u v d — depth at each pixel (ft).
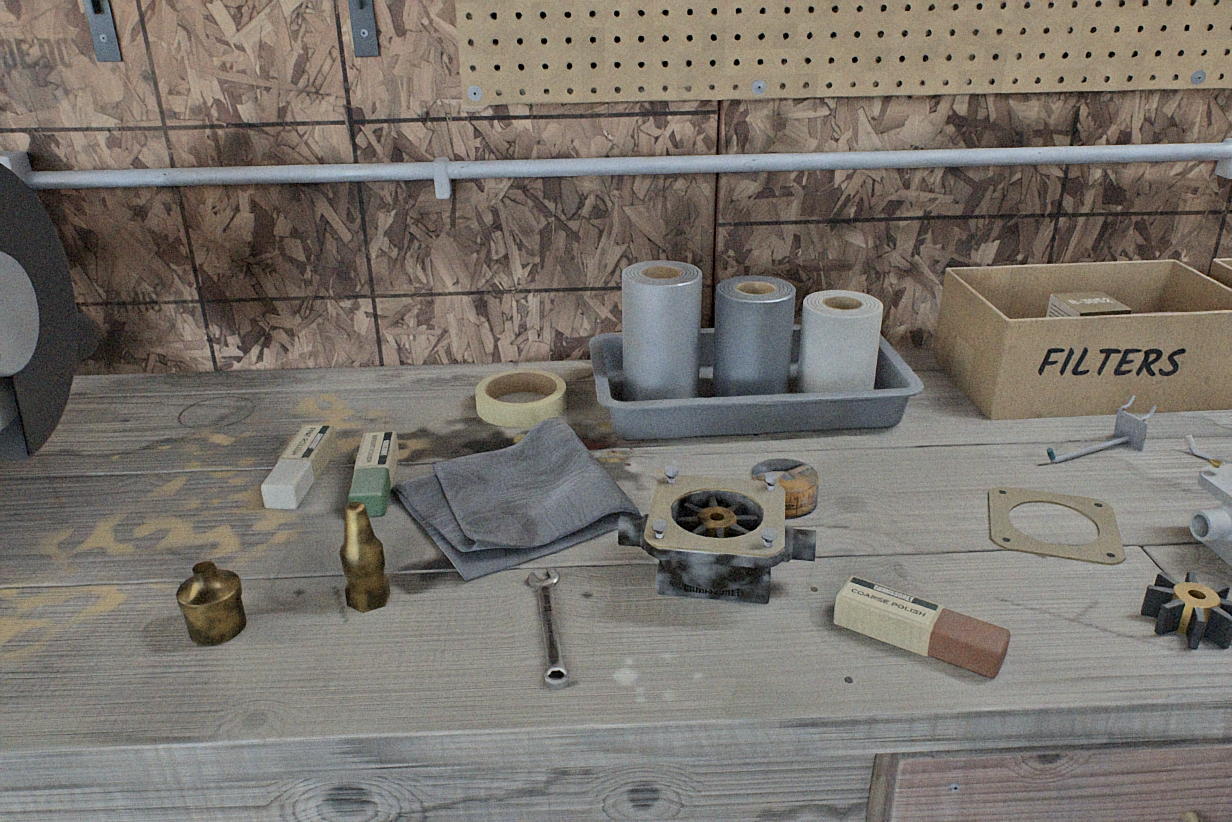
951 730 2.211
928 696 2.226
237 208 3.650
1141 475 3.089
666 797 2.292
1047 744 2.243
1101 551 2.708
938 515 2.900
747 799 2.307
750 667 2.321
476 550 2.742
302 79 3.458
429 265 3.780
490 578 2.651
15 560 2.762
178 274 3.752
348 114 3.518
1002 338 3.311
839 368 3.408
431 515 2.888
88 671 2.342
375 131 3.548
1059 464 3.158
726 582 2.459
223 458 3.272
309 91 3.477
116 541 2.840
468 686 2.277
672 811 2.314
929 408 3.528
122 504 3.022
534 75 3.405
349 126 3.536
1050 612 2.488
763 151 3.642
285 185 3.620
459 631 2.455
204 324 3.846
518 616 2.504
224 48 3.402
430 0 3.363
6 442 2.739
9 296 2.539
